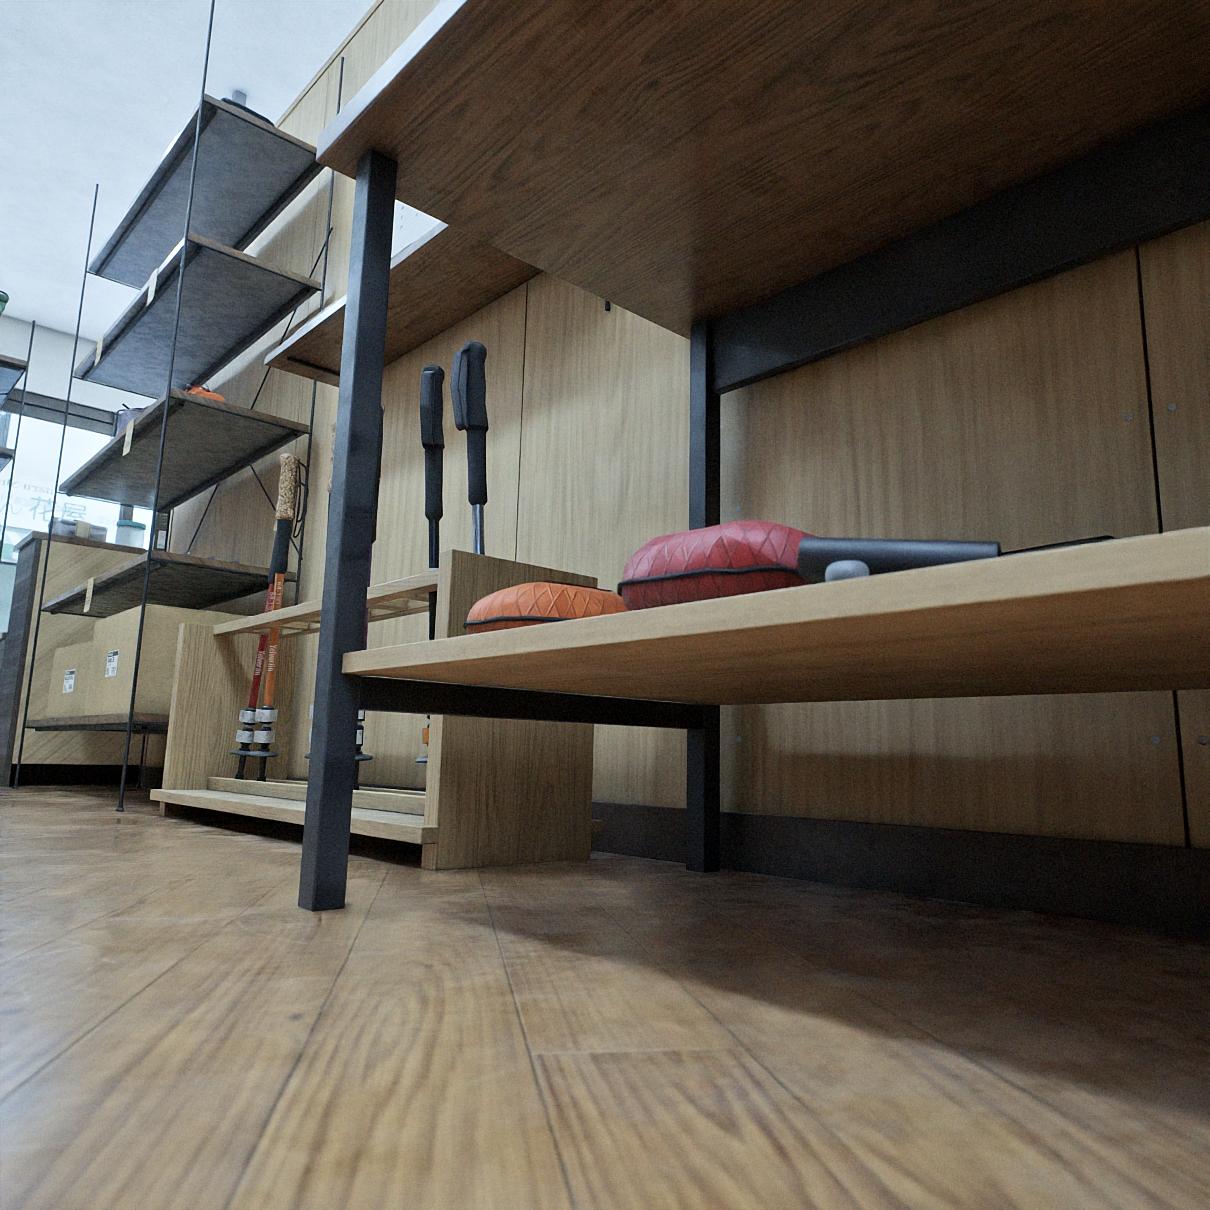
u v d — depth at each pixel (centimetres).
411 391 191.4
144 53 313.7
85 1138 30.9
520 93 80.0
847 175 90.1
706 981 54.9
